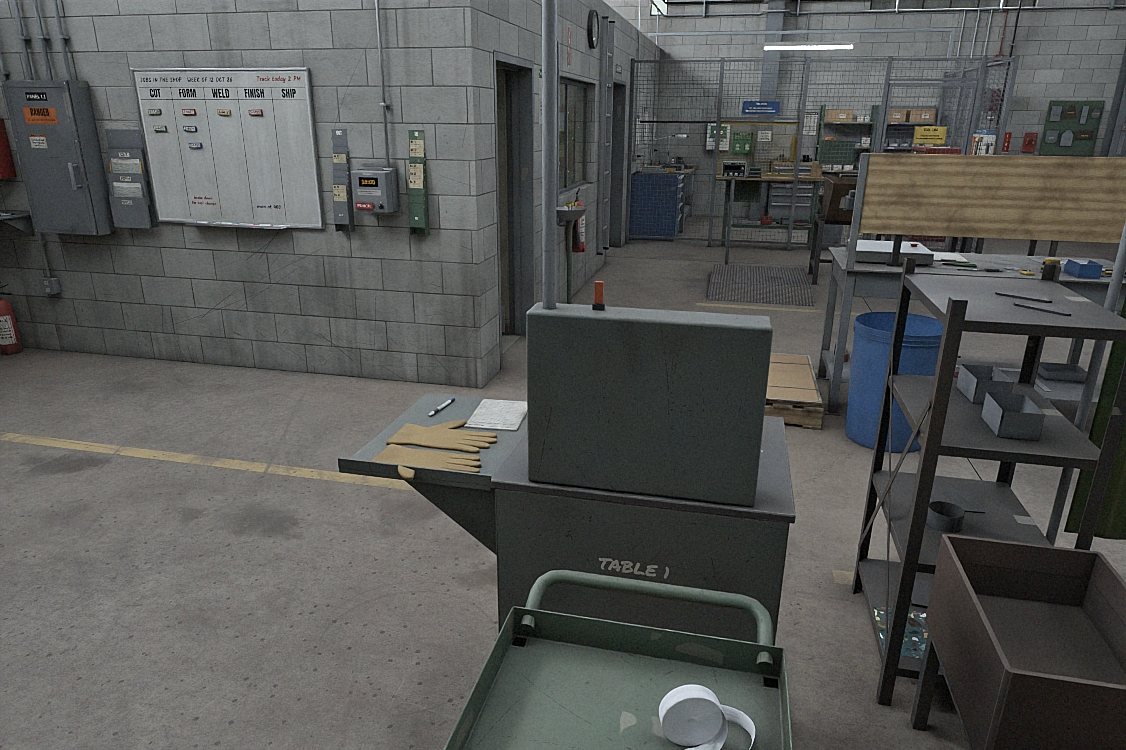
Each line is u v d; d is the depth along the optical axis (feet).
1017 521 7.480
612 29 25.956
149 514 10.678
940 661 6.251
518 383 16.059
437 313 15.420
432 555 9.740
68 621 8.415
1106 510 7.351
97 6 14.942
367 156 14.670
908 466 12.361
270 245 15.793
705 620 5.239
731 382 4.675
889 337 12.220
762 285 24.437
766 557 4.974
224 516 10.642
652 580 5.232
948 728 7.037
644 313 4.805
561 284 22.245
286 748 6.752
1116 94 37.320
